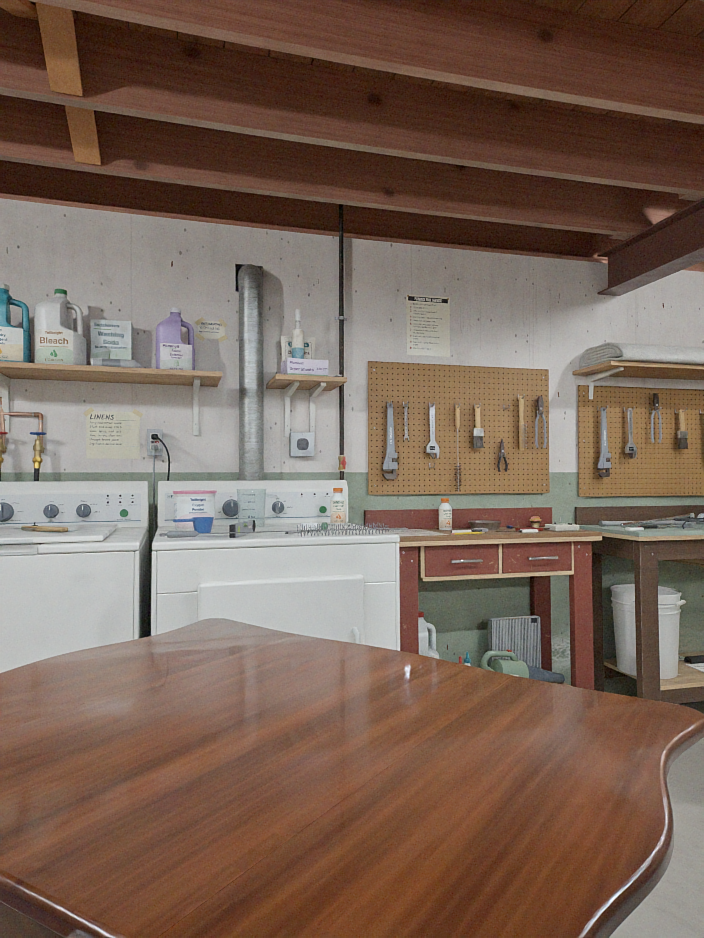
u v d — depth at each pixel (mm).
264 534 1952
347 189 2499
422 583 2838
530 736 791
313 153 2464
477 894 496
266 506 2402
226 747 760
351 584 1843
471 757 731
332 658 1129
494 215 2672
